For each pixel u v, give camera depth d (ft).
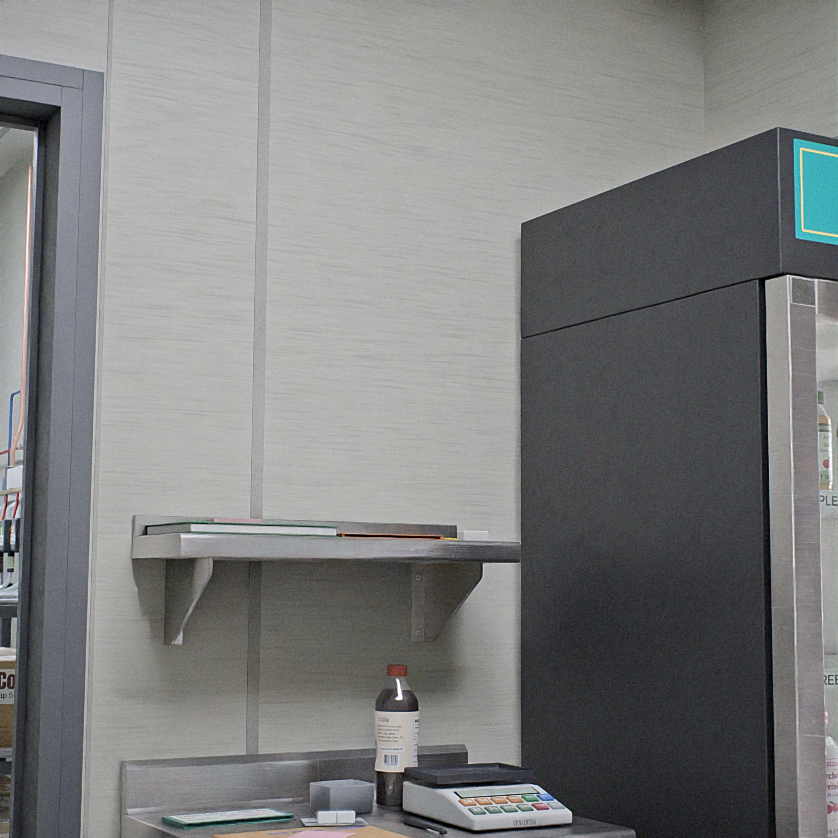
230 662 8.141
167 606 7.943
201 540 7.357
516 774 7.650
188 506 8.108
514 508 9.131
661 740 7.756
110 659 7.818
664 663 7.773
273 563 8.320
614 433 8.265
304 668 8.351
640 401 8.082
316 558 7.668
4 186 17.459
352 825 7.268
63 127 7.951
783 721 7.006
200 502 8.143
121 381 7.989
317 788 7.747
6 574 14.628
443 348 8.991
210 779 7.896
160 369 8.103
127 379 8.007
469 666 8.872
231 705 8.121
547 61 9.574
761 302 7.337
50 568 7.696
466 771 7.888
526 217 9.379
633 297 8.191
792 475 7.061
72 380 7.846
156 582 7.979
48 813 7.574
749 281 7.390
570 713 8.462
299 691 8.324
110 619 7.838
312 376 8.546
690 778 7.541
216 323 8.288
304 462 8.471
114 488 7.915
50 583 7.689
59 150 7.936
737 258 7.473
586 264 8.594
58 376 7.811
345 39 8.861
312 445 8.505
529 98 9.477
